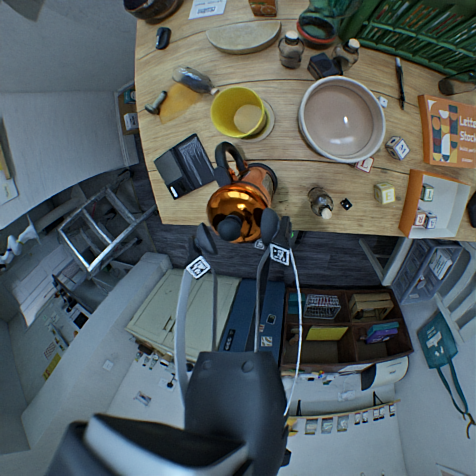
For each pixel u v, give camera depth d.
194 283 1.460
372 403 0.546
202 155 0.320
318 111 0.216
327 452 0.327
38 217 1.644
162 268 1.576
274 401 0.058
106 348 0.809
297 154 0.281
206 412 0.054
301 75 0.199
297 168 0.295
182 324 0.118
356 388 0.722
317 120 0.225
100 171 0.835
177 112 0.279
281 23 0.135
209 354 0.085
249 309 1.192
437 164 0.170
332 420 0.551
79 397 0.381
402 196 0.256
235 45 0.168
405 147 0.183
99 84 0.515
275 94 0.230
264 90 0.230
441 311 0.421
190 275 0.155
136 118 0.877
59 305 1.283
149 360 1.080
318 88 0.162
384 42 0.083
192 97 0.257
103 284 1.489
